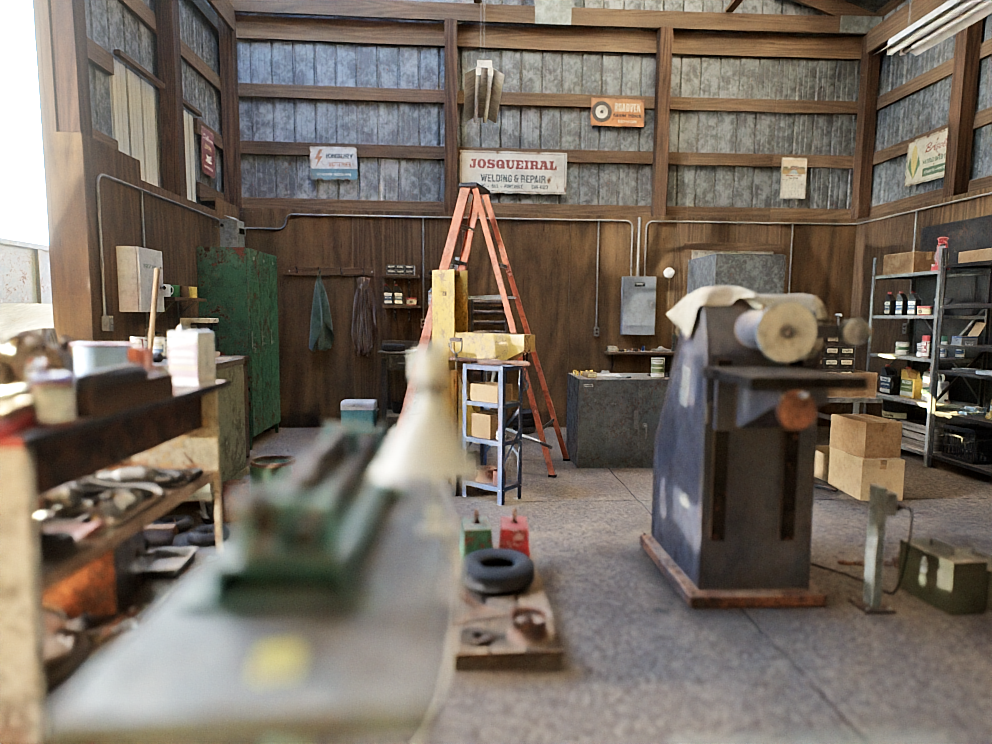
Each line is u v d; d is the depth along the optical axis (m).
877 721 2.110
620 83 7.370
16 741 1.778
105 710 0.676
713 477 2.868
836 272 7.524
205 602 0.902
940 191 6.398
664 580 3.195
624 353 7.236
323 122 7.190
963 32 5.954
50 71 4.112
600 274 7.354
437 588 0.975
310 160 7.181
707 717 2.115
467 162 7.288
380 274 7.200
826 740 0.784
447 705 2.163
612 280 7.369
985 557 3.075
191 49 6.191
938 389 5.798
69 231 4.209
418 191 7.332
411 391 5.502
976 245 5.756
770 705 2.185
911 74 6.882
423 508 1.373
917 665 2.451
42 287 5.912
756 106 7.433
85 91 4.222
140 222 4.902
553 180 7.367
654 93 7.385
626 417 5.473
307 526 0.914
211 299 5.963
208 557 3.032
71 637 2.208
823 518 4.209
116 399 2.098
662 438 3.470
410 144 7.271
